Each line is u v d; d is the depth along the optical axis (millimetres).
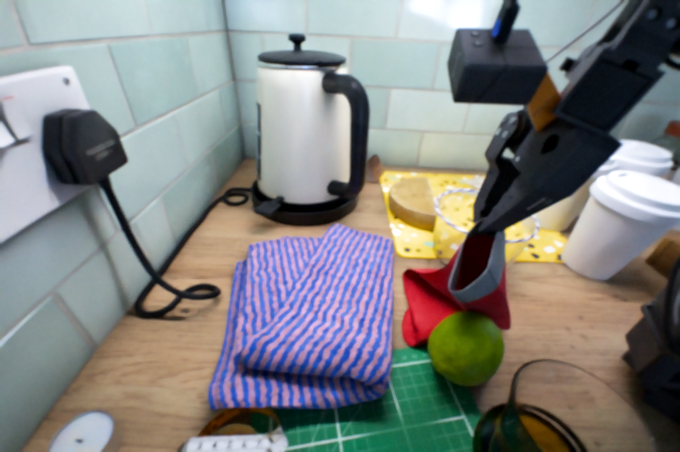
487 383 262
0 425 189
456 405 244
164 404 237
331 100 384
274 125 393
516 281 370
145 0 308
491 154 229
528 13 482
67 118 201
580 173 181
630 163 419
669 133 516
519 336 304
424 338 281
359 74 544
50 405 228
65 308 238
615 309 339
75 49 233
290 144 398
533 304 340
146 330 292
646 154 416
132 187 305
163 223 362
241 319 277
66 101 218
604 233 342
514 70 151
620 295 358
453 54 175
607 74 152
